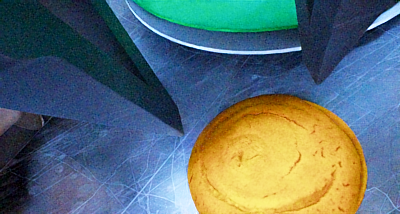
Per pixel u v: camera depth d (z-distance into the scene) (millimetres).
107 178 182
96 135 199
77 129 204
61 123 209
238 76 203
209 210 148
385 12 184
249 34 196
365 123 171
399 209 146
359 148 158
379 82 182
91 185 181
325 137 152
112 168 184
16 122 198
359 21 84
